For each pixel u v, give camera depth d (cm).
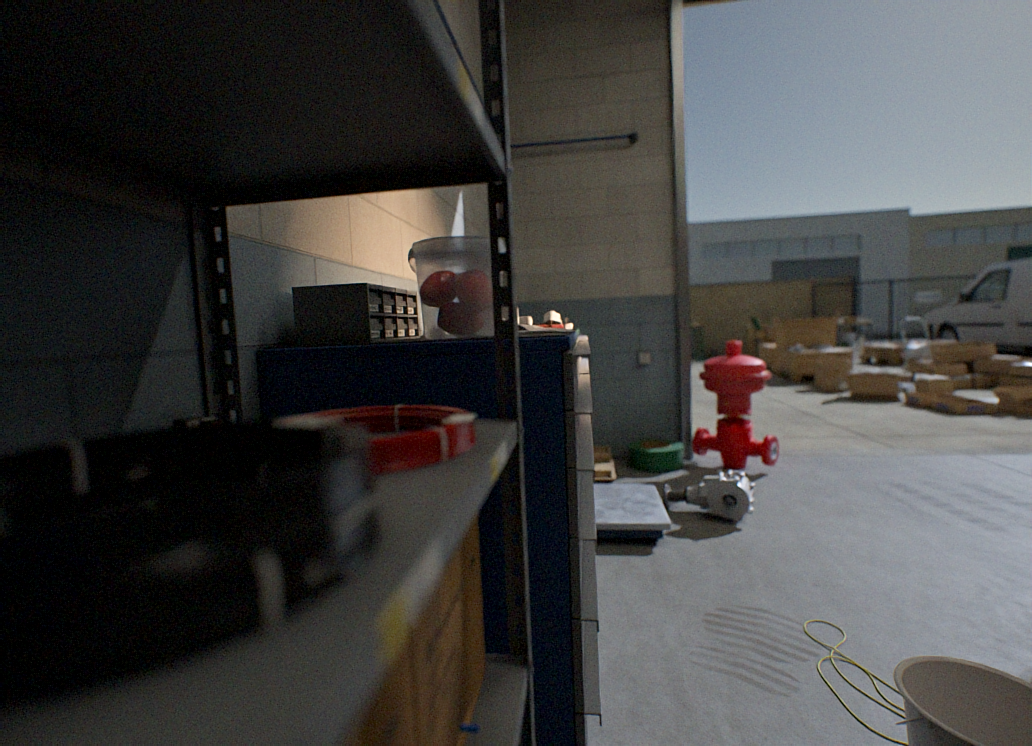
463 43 285.4
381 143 65.5
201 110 53.7
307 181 80.1
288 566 25.1
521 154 384.5
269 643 23.2
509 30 378.6
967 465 333.1
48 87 48.0
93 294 64.7
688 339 371.8
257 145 64.1
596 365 389.0
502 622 93.6
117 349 67.7
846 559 213.2
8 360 55.1
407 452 51.7
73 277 62.2
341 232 132.8
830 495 289.2
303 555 26.0
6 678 19.7
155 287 74.0
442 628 56.7
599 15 369.0
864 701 135.4
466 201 280.2
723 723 129.8
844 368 689.1
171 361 76.5
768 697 137.9
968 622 167.7
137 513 21.2
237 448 42.0
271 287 102.0
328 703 20.0
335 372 94.2
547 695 93.5
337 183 79.7
